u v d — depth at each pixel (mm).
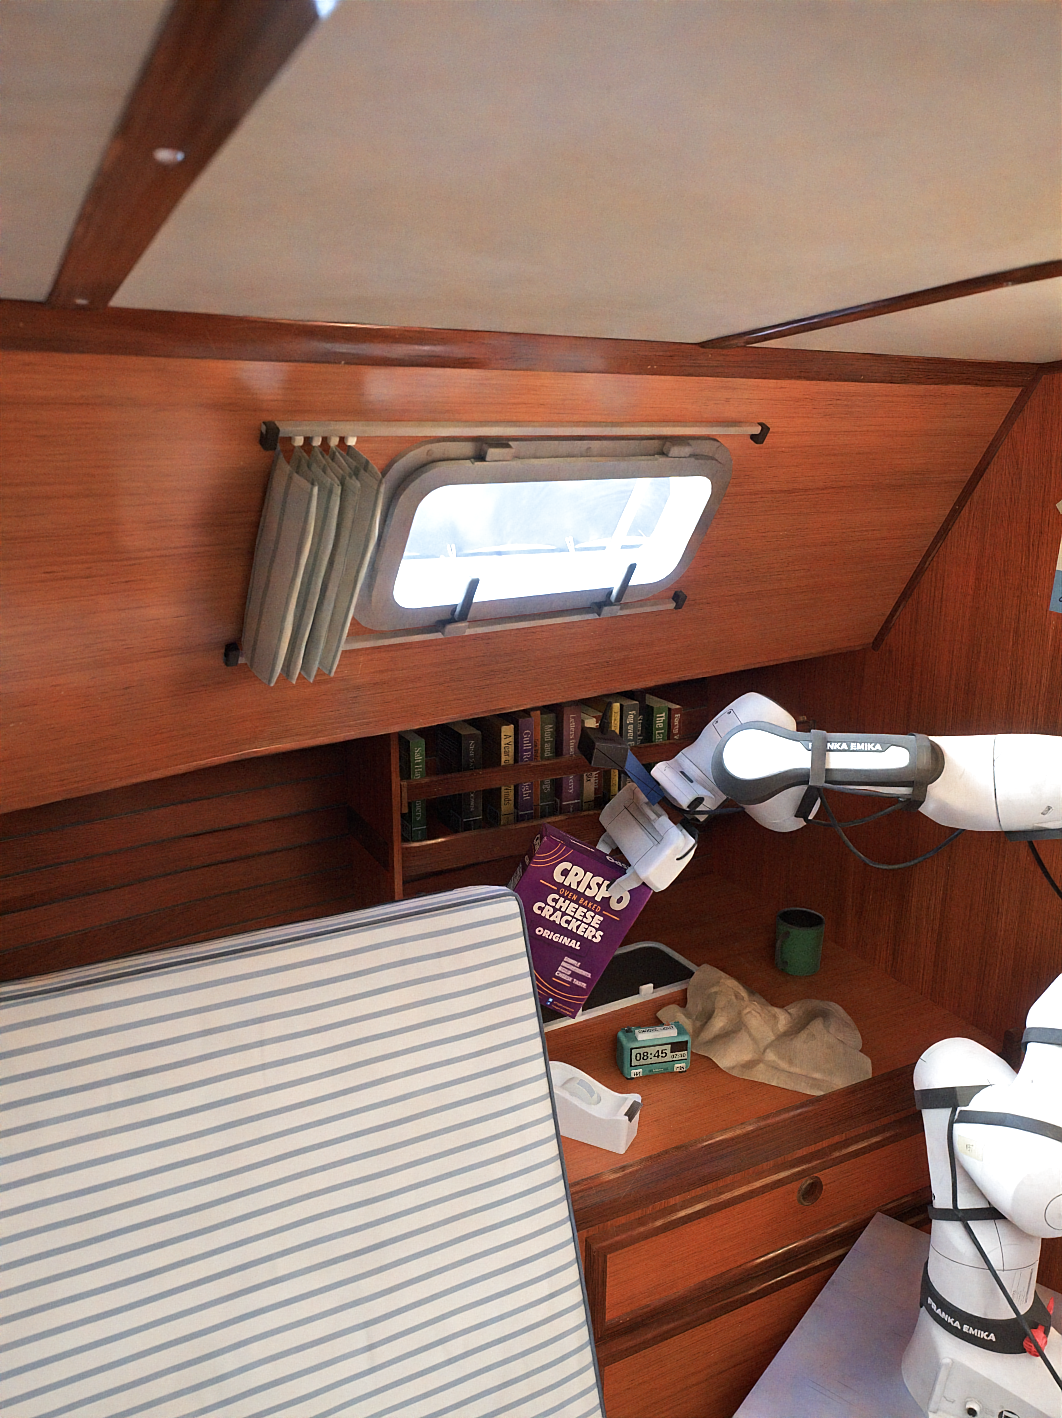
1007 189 555
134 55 342
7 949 1556
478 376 1023
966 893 1721
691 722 2254
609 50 352
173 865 1689
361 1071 1094
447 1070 1133
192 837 1704
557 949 1438
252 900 1764
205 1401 992
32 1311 945
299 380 929
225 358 867
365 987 1110
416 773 1698
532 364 1040
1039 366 1497
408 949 1139
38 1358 941
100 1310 966
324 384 944
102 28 321
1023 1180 1064
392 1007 1117
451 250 656
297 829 1797
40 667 965
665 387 1161
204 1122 1023
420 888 1932
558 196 540
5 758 1010
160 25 319
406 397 998
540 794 1819
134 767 1125
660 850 1364
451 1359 1093
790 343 1171
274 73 347
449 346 977
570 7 318
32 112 391
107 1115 991
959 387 1444
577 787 1825
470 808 1756
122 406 846
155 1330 983
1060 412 1482
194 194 510
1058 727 1540
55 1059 980
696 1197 1424
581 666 1442
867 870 1912
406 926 1146
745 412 1256
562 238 637
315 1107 1069
